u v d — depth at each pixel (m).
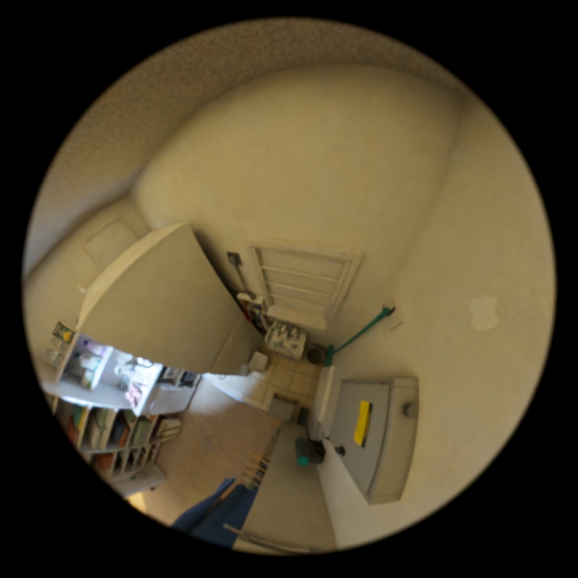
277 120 0.197
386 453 0.096
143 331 0.344
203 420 1.028
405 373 0.256
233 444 0.854
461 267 0.141
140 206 0.611
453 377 0.100
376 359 0.459
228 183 0.402
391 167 0.210
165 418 0.825
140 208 0.632
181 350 0.563
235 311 1.107
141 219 0.757
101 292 0.173
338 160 0.258
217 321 0.882
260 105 0.158
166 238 0.409
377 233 0.387
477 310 0.090
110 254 0.510
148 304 0.372
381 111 0.100
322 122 0.180
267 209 0.464
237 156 0.308
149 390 0.630
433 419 0.089
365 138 0.180
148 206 0.595
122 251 0.625
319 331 1.268
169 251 0.441
